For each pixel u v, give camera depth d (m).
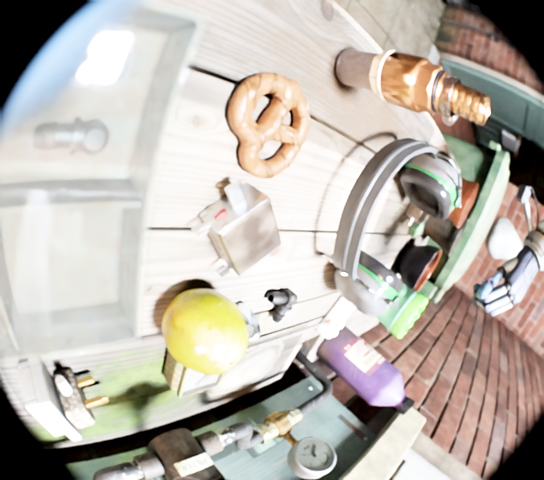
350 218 0.260
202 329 0.185
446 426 0.517
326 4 0.153
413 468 0.430
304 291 0.371
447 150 0.490
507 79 1.360
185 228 0.203
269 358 0.421
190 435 0.211
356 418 0.474
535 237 0.279
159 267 0.198
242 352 0.205
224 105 0.162
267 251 0.222
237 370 0.375
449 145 0.779
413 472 0.419
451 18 1.453
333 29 0.172
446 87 0.141
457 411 0.579
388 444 0.403
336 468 0.353
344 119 0.242
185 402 0.333
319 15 0.157
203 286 0.241
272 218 0.205
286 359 0.475
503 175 0.653
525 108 1.499
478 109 0.129
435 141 0.420
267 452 0.354
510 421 0.558
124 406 0.250
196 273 0.227
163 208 0.175
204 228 0.185
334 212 0.316
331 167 0.269
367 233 0.417
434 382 0.692
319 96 0.208
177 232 0.194
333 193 0.295
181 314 0.190
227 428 0.243
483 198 0.697
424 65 0.146
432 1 1.322
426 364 0.763
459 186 0.304
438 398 0.621
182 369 0.235
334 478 0.333
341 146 0.261
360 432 0.442
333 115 0.230
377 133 0.289
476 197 0.728
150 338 0.229
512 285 0.281
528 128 1.759
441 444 0.457
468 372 0.788
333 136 0.246
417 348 0.835
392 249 0.535
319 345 0.553
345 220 0.268
